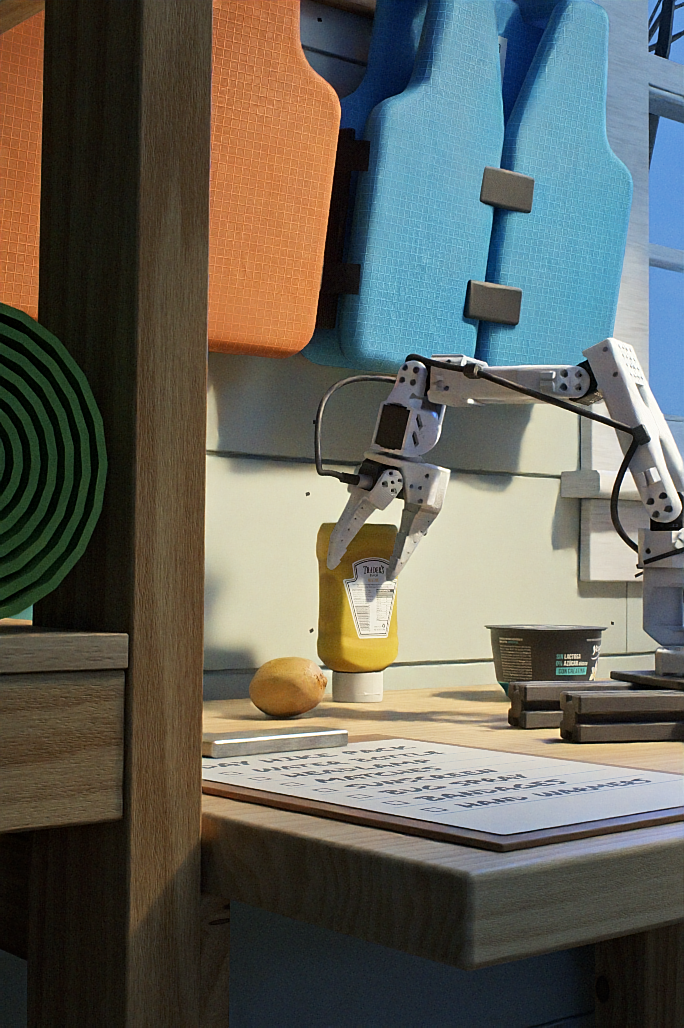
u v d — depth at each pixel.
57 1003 0.674
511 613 1.490
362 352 1.255
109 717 0.630
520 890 0.552
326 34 1.355
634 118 1.599
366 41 1.386
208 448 1.264
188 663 0.653
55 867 0.678
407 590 1.403
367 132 1.237
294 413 1.323
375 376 1.225
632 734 0.952
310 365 1.335
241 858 0.642
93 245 0.669
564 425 1.545
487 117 1.309
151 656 0.641
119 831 0.637
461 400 1.163
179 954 0.646
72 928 0.665
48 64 0.708
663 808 0.662
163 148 0.650
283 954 1.302
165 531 0.647
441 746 0.888
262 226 1.174
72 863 0.667
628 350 1.127
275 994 1.296
